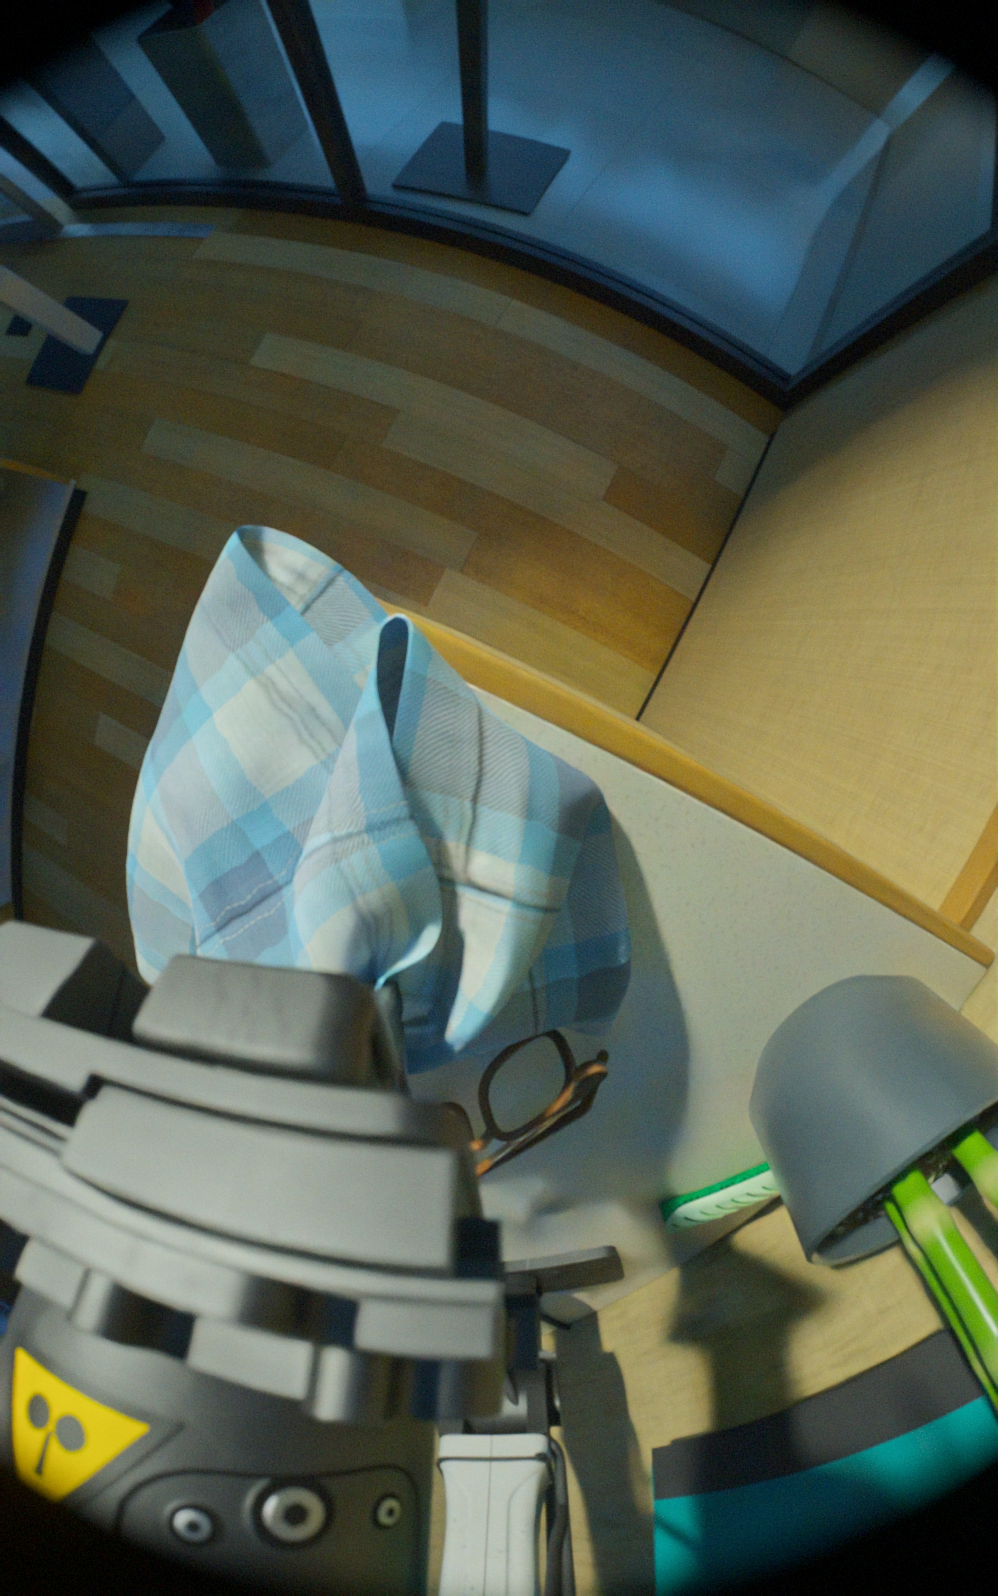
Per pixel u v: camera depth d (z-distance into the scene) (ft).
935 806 0.933
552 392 2.859
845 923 0.610
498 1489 0.302
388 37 1.444
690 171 2.136
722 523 3.112
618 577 3.232
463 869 0.430
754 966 0.624
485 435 2.952
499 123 2.004
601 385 2.838
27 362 2.432
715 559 3.159
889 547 1.366
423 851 0.414
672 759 0.541
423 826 0.421
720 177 2.133
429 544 3.163
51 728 3.441
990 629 0.874
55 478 2.405
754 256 2.407
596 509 3.102
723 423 2.894
